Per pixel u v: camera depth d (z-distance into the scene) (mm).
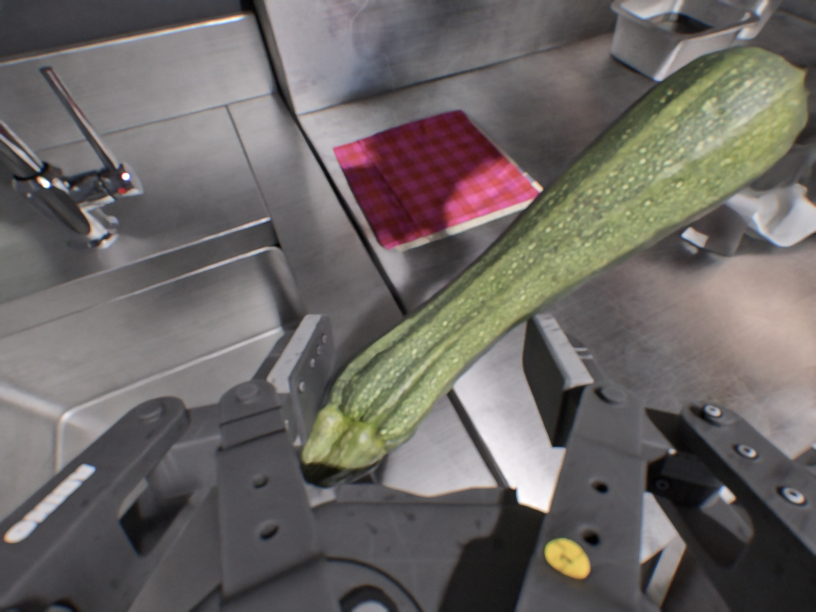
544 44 632
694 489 79
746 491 64
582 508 55
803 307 352
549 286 109
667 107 96
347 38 497
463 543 56
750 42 648
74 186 366
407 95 570
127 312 440
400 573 53
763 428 292
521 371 322
